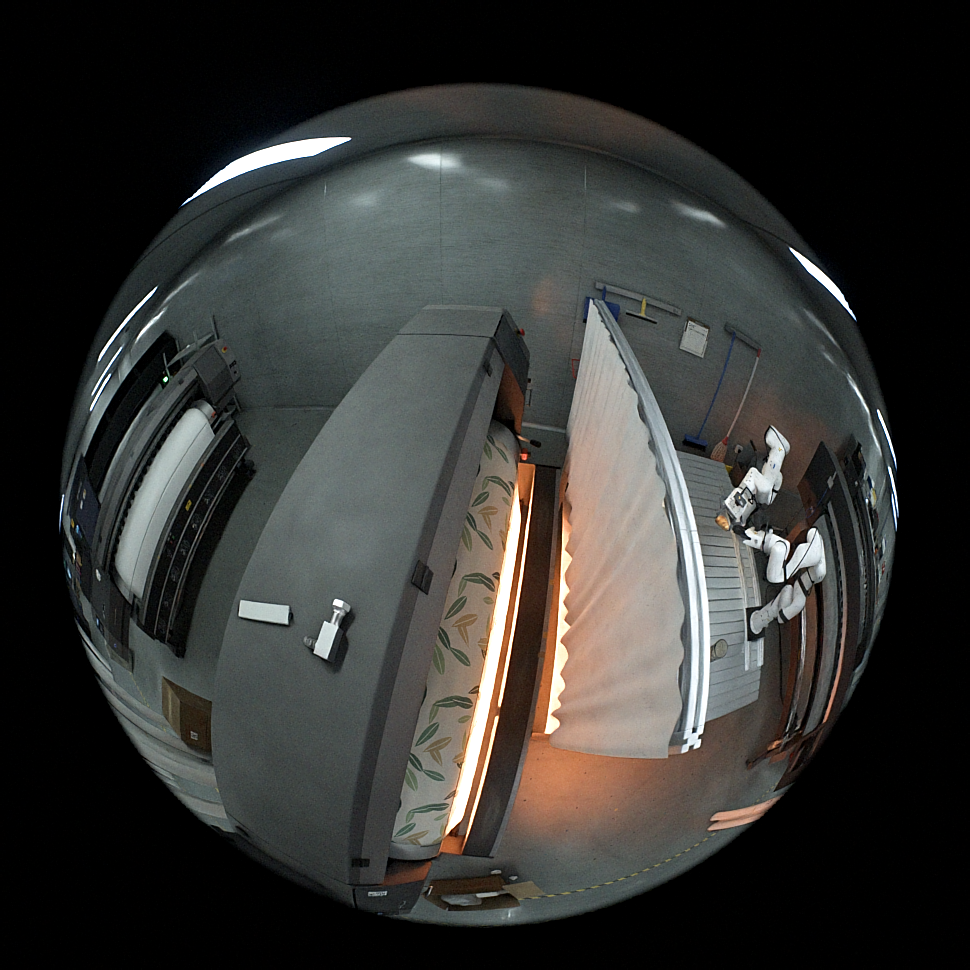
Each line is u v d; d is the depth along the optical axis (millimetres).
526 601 1257
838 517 876
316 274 1947
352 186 1200
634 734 390
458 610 972
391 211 1493
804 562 598
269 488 2539
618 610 693
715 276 1312
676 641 380
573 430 1521
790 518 2356
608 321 1009
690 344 1915
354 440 822
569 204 1303
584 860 699
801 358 1289
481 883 541
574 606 1068
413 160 1028
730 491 1578
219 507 2407
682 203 847
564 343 2277
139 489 1236
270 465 2708
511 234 1626
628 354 862
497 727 959
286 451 2812
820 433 1706
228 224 941
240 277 1781
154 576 1168
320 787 326
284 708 422
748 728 1133
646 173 725
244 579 575
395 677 518
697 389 2215
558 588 2061
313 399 3111
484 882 557
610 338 983
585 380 1297
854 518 650
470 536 1115
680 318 1784
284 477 2612
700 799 813
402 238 1716
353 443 815
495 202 1405
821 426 1631
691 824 584
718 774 938
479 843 601
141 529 1150
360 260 1872
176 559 1466
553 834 982
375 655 511
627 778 1213
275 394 3097
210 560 2067
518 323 2223
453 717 804
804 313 808
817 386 1334
